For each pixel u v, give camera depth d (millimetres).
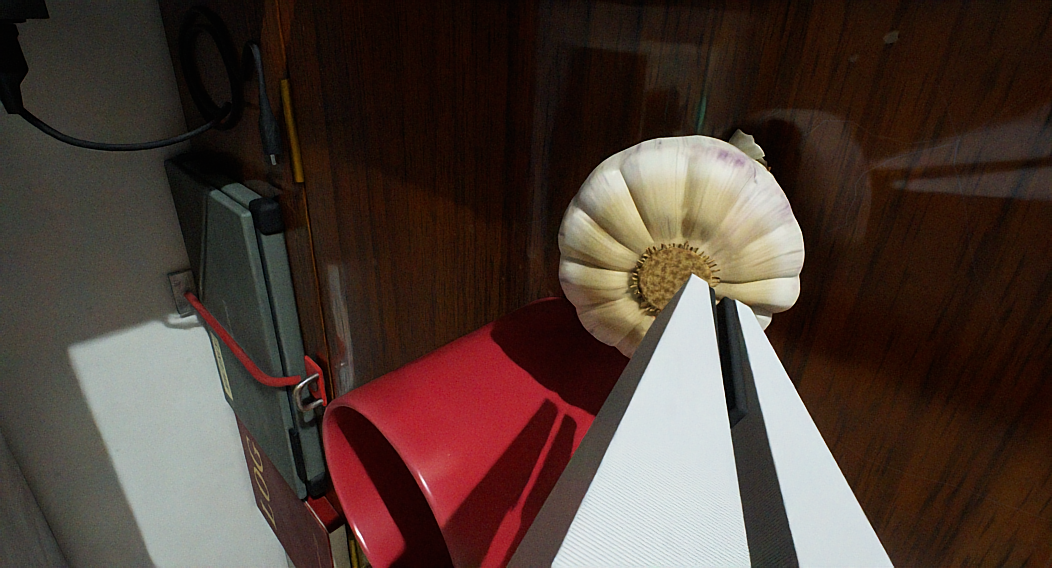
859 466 155
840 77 131
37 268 504
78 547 615
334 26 291
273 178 420
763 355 87
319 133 341
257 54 362
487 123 226
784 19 136
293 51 334
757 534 59
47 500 575
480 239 252
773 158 147
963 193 120
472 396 163
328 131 331
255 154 433
